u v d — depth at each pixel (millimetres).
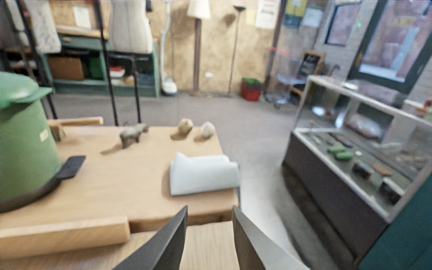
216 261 368
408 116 879
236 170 510
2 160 352
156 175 536
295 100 3853
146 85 3049
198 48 3497
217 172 494
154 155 614
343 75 3314
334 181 1301
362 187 1171
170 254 80
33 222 376
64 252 347
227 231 426
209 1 3198
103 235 351
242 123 2766
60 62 2652
